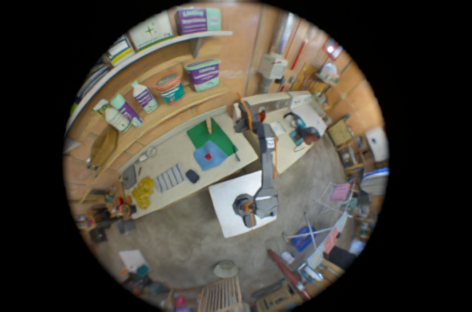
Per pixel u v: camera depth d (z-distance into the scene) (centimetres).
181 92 39.5
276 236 130.3
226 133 88.9
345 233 101.0
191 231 133.4
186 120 82.3
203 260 114.4
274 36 23.5
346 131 126.9
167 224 133.8
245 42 30.5
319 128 90.8
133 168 74.7
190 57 30.9
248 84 73.0
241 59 44.5
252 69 56.2
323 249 46.5
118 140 37.4
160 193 72.0
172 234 128.4
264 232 134.3
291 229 132.5
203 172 78.6
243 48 35.0
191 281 90.2
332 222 124.0
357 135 105.0
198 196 152.3
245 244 127.8
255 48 36.0
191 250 120.6
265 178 34.7
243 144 86.1
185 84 48.9
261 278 95.2
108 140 27.9
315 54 35.3
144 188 70.0
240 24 17.4
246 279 96.6
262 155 34.4
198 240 128.6
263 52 39.6
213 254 120.2
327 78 57.6
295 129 86.5
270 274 97.6
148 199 69.4
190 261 111.3
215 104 82.9
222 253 121.5
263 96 75.2
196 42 19.0
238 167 80.3
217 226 138.4
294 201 149.6
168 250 115.2
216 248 124.8
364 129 77.4
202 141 85.9
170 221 136.2
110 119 24.5
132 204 65.8
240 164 81.0
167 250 114.9
